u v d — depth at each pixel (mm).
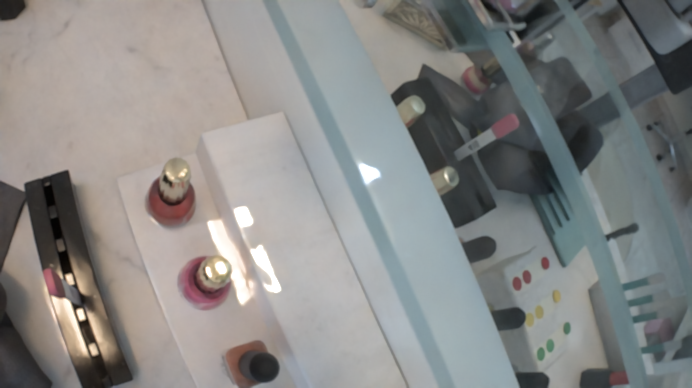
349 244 300
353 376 277
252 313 298
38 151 289
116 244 299
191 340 274
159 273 279
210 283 228
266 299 276
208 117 363
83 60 327
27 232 269
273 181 299
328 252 299
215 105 369
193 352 272
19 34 304
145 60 353
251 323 295
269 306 275
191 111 358
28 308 252
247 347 284
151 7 371
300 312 277
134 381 272
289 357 277
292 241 291
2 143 276
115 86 334
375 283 287
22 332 244
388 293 278
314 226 301
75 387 250
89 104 320
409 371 285
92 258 277
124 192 285
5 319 234
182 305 279
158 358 286
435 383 262
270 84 328
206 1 394
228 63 387
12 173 274
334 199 299
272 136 309
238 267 305
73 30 330
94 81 327
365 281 298
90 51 332
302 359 267
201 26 388
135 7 364
